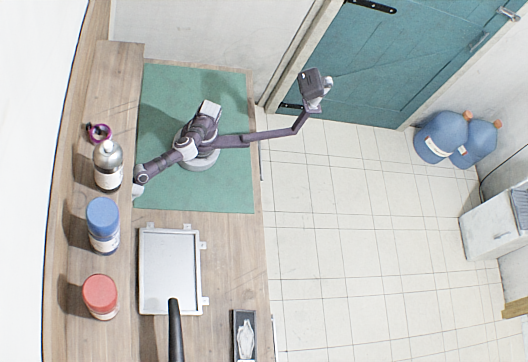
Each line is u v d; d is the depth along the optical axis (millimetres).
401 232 2794
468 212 2871
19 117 472
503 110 3012
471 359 2577
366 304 2501
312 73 1323
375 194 2846
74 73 835
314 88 1304
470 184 3207
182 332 1317
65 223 842
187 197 1506
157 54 2274
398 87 2658
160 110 1609
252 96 1780
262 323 1415
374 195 2840
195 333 1329
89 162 990
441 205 3010
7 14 354
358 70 2478
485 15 2043
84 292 698
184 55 2311
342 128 2981
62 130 779
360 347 2376
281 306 2332
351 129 3005
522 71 2595
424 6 1987
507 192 2528
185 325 1330
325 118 2931
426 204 2964
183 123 1619
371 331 2439
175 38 2176
